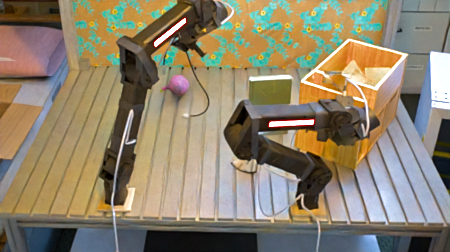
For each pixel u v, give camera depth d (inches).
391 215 57.12
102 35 83.62
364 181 61.83
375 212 57.53
